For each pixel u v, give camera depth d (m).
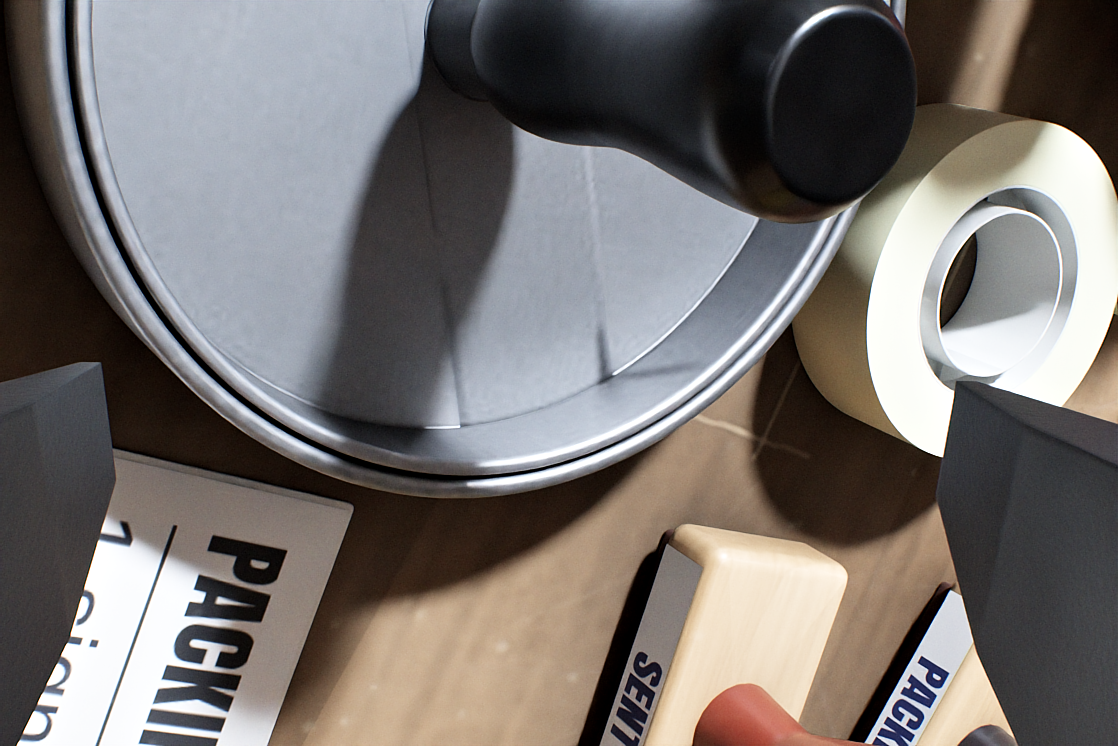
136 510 0.208
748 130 0.144
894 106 0.150
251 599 0.220
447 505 0.233
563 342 0.226
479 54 0.186
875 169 0.151
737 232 0.236
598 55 0.165
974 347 0.265
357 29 0.197
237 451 0.214
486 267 0.216
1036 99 0.269
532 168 0.215
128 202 0.188
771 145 0.144
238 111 0.192
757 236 0.236
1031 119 0.245
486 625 0.243
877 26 0.146
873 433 0.273
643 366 0.231
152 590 0.212
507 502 0.238
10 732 0.099
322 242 0.203
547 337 0.224
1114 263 0.262
